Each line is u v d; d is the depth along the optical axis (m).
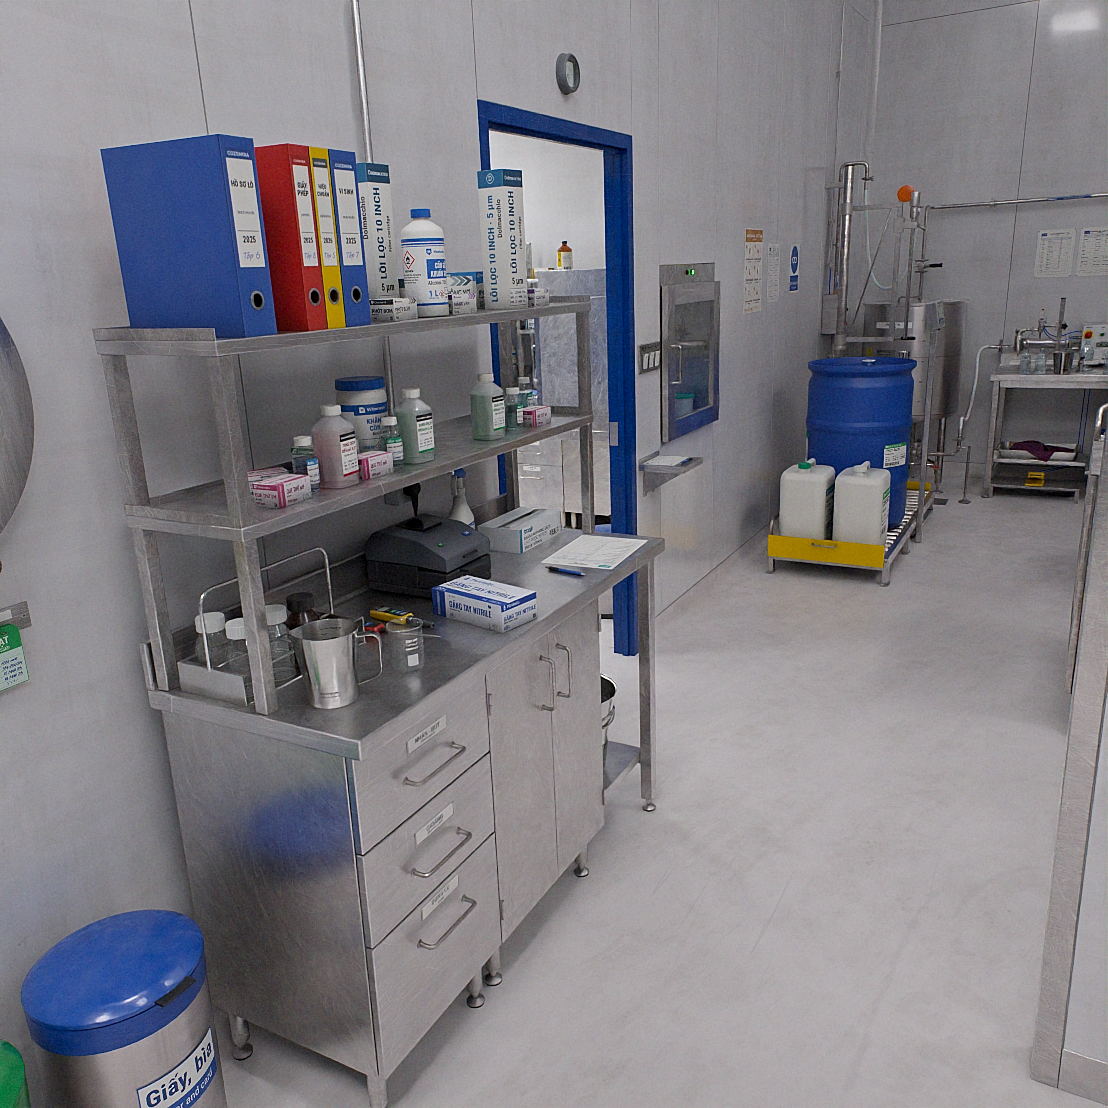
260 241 1.649
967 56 6.779
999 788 3.124
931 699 3.760
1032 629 4.414
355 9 2.290
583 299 2.745
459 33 2.695
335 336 1.828
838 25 6.157
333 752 1.702
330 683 1.775
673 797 3.140
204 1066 1.788
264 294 1.669
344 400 2.171
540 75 3.091
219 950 2.054
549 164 6.351
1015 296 7.020
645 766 3.024
